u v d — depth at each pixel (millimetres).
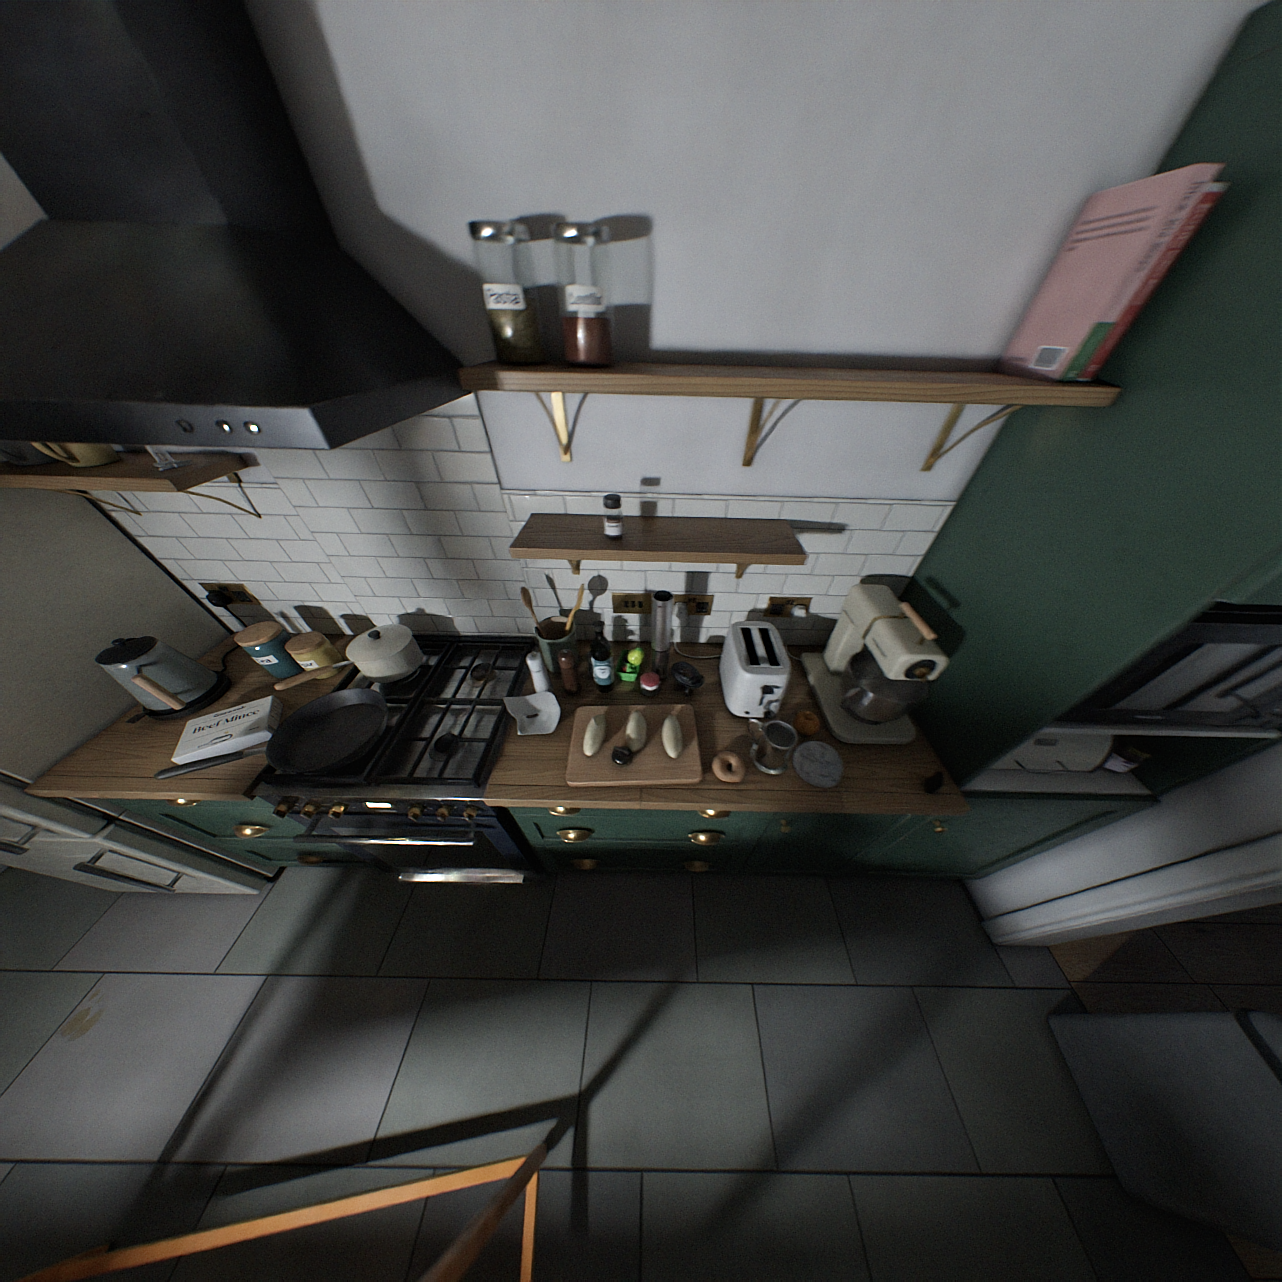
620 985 1308
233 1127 1064
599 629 985
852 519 1007
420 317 733
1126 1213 991
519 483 959
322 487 963
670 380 625
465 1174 940
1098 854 1105
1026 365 709
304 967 1325
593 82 547
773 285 696
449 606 1237
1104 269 588
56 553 940
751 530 948
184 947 1359
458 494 972
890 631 904
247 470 944
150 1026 1209
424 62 537
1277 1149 779
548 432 874
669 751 947
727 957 1372
